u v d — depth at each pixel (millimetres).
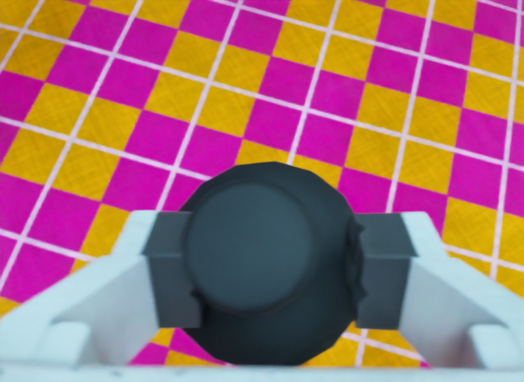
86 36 382
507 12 421
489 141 371
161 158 348
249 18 399
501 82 392
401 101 379
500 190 357
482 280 78
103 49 378
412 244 88
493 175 361
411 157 362
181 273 87
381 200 348
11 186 333
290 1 408
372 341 311
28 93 360
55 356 64
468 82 390
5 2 390
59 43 378
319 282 106
